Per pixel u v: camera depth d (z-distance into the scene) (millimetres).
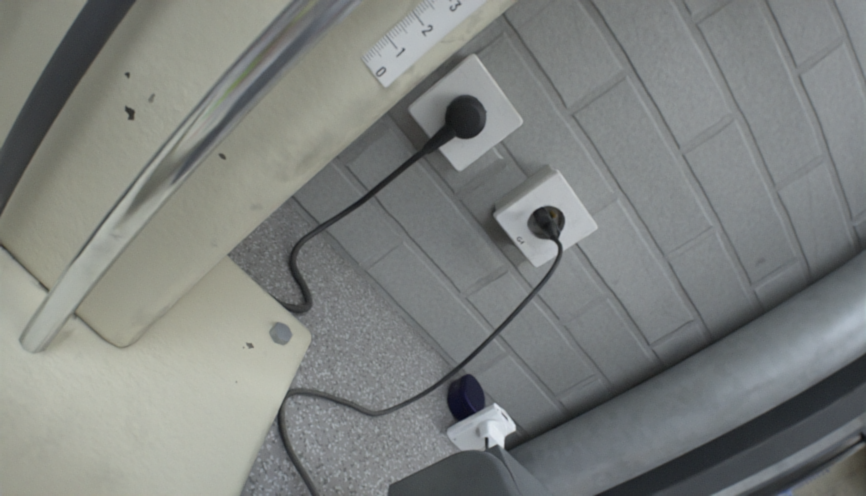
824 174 464
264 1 121
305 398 351
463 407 516
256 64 105
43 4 120
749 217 493
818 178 467
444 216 511
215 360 231
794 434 489
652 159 470
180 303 233
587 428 556
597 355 591
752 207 487
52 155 144
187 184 147
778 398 467
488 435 456
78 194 150
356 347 448
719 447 531
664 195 487
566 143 467
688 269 527
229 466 201
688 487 536
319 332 414
